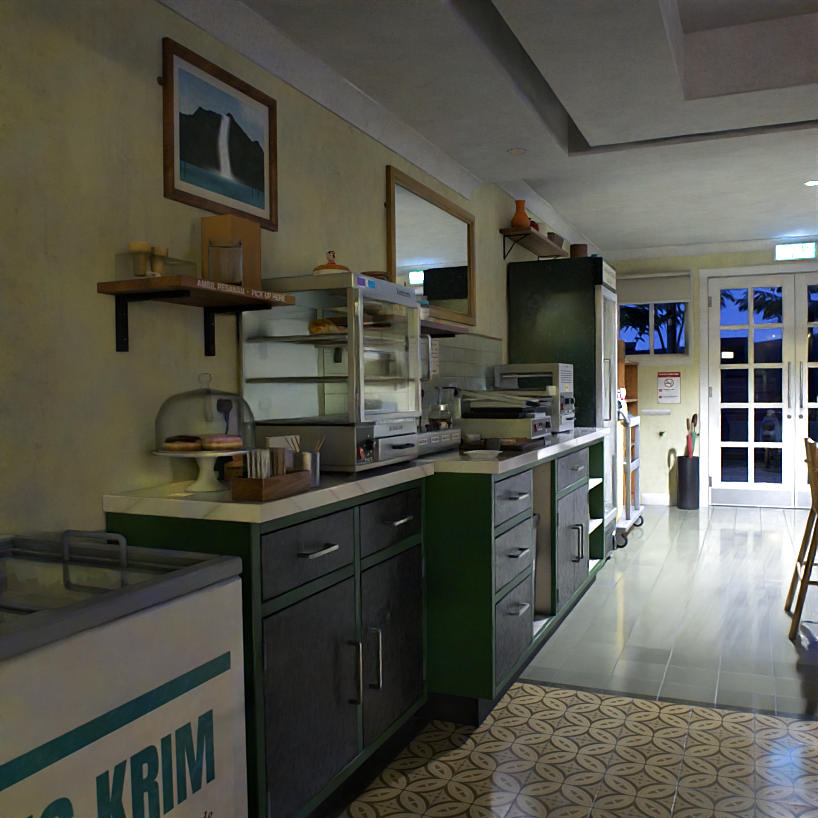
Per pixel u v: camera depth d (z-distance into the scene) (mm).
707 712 2702
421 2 2226
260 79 2443
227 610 1293
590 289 4693
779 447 7148
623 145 3667
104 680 1043
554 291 4781
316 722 1933
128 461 1926
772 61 2878
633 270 7521
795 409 7076
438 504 2654
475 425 3502
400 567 2400
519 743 2497
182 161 2097
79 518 1782
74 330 1769
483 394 3515
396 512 2373
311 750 1910
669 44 2506
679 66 2807
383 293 2331
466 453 2711
